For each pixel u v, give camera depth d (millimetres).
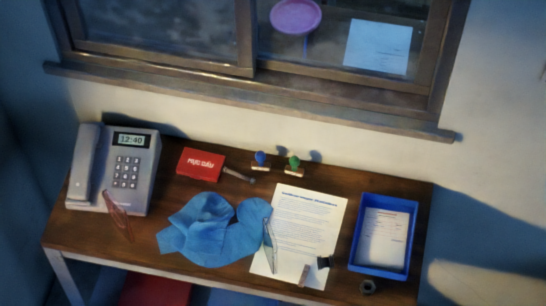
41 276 2651
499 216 2107
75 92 2056
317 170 2065
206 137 2096
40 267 2629
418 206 2010
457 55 1661
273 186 2041
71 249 1966
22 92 2107
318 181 2048
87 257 1996
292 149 2058
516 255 2246
